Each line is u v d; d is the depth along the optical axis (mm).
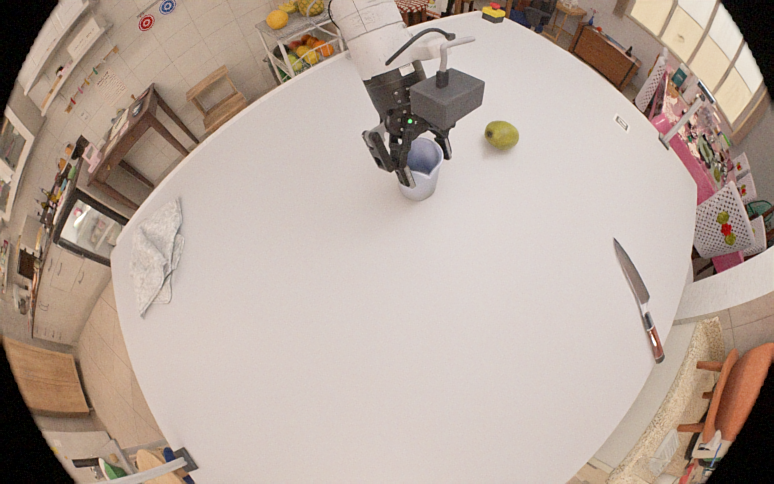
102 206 925
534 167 436
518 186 423
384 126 282
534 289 356
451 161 448
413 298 366
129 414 858
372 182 441
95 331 1124
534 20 1353
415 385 319
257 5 1183
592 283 347
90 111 692
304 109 528
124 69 759
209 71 1379
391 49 210
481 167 440
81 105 579
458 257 384
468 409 298
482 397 303
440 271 378
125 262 419
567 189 415
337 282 381
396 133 291
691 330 264
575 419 262
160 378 315
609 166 432
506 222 399
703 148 581
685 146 570
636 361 276
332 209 426
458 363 326
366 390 319
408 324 353
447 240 395
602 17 1490
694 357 206
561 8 1546
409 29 665
